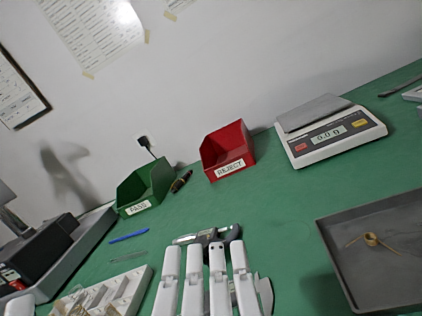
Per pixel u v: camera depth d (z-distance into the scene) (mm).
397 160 392
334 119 521
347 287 252
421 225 277
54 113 966
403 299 225
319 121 550
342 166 448
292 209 409
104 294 461
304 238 342
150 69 856
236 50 801
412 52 753
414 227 279
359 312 218
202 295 169
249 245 384
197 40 802
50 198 1142
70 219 741
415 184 333
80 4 799
